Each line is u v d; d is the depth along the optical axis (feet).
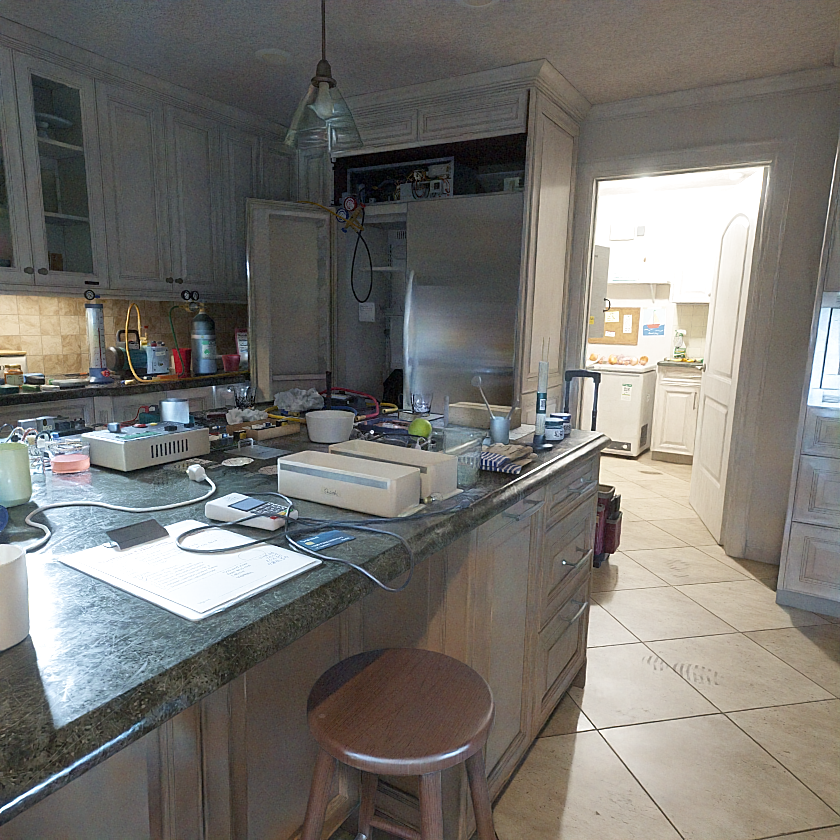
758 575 10.700
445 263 11.152
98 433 4.943
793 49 9.179
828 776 6.073
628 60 9.593
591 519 6.888
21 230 9.409
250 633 2.493
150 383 10.260
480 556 4.439
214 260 12.414
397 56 9.594
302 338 12.253
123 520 3.699
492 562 4.649
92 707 1.986
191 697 2.182
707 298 18.224
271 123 13.051
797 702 7.206
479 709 3.435
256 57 9.785
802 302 10.487
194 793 3.595
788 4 7.895
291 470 4.155
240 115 12.423
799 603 9.501
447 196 11.058
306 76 10.502
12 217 9.290
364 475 3.863
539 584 5.587
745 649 8.304
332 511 3.940
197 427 5.280
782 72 10.017
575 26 8.508
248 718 3.888
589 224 12.070
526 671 5.563
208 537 3.401
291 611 2.685
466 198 10.777
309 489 4.106
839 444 8.777
